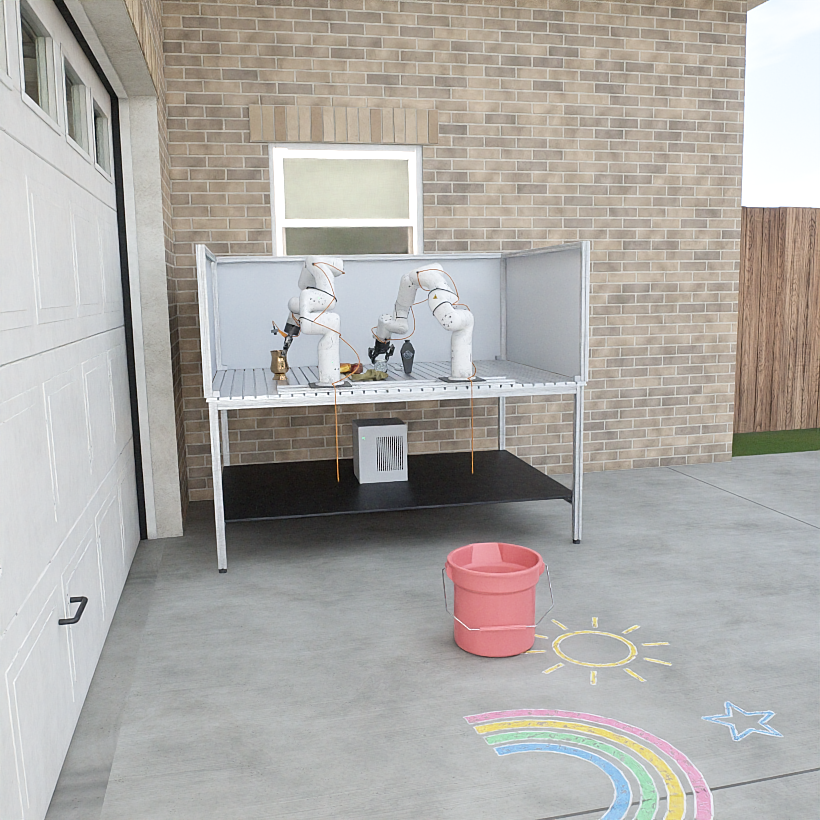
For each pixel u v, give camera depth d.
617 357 5.190
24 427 1.878
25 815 1.685
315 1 4.469
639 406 5.276
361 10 4.530
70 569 2.302
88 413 2.737
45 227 2.207
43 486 2.030
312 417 4.816
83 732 2.235
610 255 5.076
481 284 4.782
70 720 2.192
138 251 3.808
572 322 3.821
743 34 5.053
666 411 5.325
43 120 2.247
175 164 4.438
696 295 5.248
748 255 6.158
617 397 5.232
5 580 1.657
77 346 2.619
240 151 4.503
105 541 2.924
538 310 4.264
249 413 4.731
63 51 2.556
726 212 5.208
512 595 2.620
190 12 4.337
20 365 1.890
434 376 4.014
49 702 1.953
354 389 3.498
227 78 4.430
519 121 4.822
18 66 1.988
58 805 1.909
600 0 4.820
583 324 3.644
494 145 4.811
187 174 4.459
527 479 4.143
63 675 2.132
